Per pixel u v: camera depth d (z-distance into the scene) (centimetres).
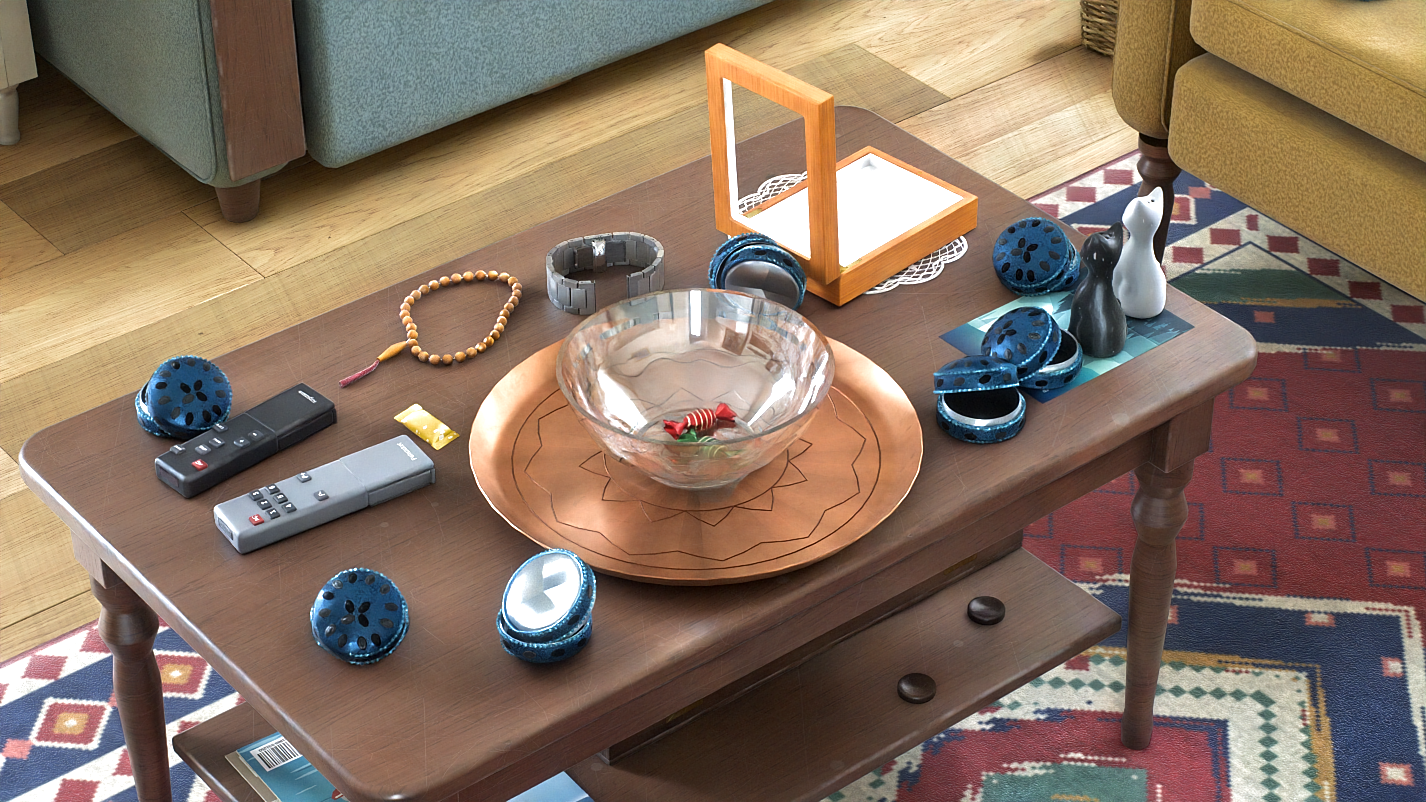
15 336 331.3
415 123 353.3
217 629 217.5
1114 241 241.3
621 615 218.6
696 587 221.3
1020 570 271.3
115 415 239.7
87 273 341.9
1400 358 325.4
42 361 327.2
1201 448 253.5
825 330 249.5
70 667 283.2
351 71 343.5
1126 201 352.6
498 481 231.5
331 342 248.3
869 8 394.9
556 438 236.2
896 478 231.6
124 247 346.5
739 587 221.3
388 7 342.7
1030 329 240.8
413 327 248.8
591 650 215.4
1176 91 312.8
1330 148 298.3
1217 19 303.6
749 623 218.7
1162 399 241.1
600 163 361.9
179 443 236.5
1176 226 348.0
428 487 231.6
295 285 339.7
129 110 347.9
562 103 374.2
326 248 346.3
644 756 250.8
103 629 244.7
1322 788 268.7
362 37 342.2
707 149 364.6
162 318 334.3
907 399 237.5
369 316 251.5
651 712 224.4
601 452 234.7
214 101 334.3
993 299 253.3
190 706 278.6
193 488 230.0
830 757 250.6
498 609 219.3
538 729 208.8
